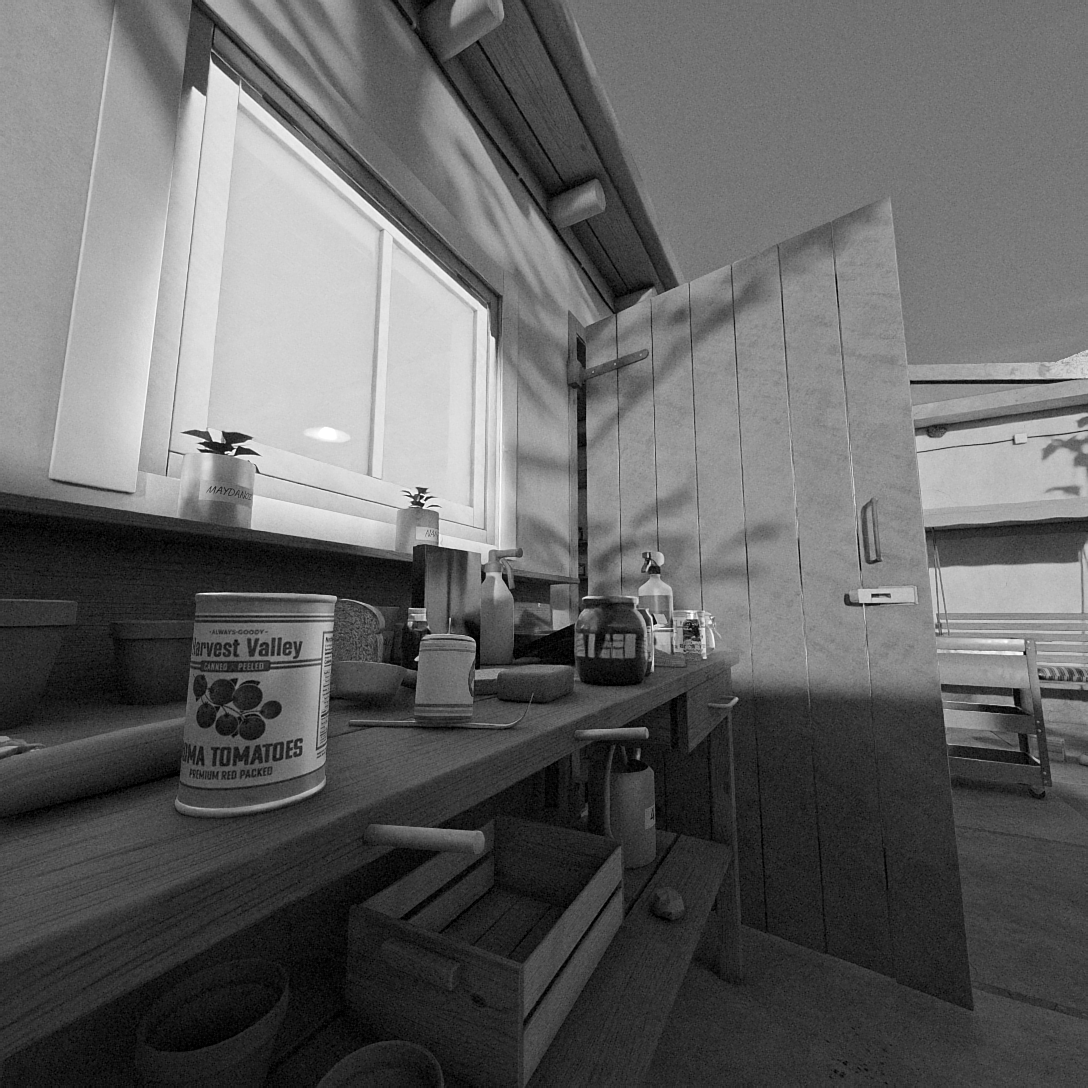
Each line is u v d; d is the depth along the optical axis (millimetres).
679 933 921
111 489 678
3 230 606
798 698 1411
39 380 625
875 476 1351
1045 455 4538
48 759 251
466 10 1271
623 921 939
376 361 1149
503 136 1674
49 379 634
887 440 1343
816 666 1392
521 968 617
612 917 892
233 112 887
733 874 1267
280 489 908
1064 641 4334
